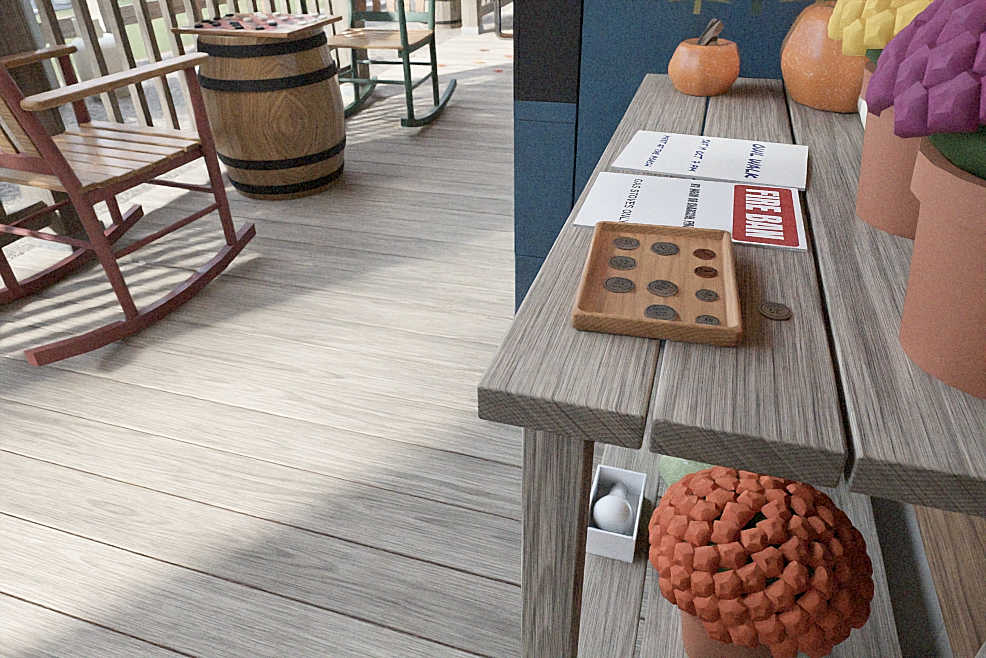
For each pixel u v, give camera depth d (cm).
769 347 47.3
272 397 163.9
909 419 40.5
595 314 48.5
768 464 40.3
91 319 197.0
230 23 252.1
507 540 125.9
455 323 190.6
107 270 179.3
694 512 73.2
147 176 186.9
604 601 90.0
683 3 122.0
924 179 40.3
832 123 91.6
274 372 172.8
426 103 395.5
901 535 107.9
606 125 137.6
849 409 41.7
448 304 199.4
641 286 53.8
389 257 226.7
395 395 163.6
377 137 341.3
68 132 211.0
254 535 128.4
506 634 110.0
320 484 139.2
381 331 187.9
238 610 114.8
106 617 114.3
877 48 53.5
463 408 158.8
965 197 37.1
